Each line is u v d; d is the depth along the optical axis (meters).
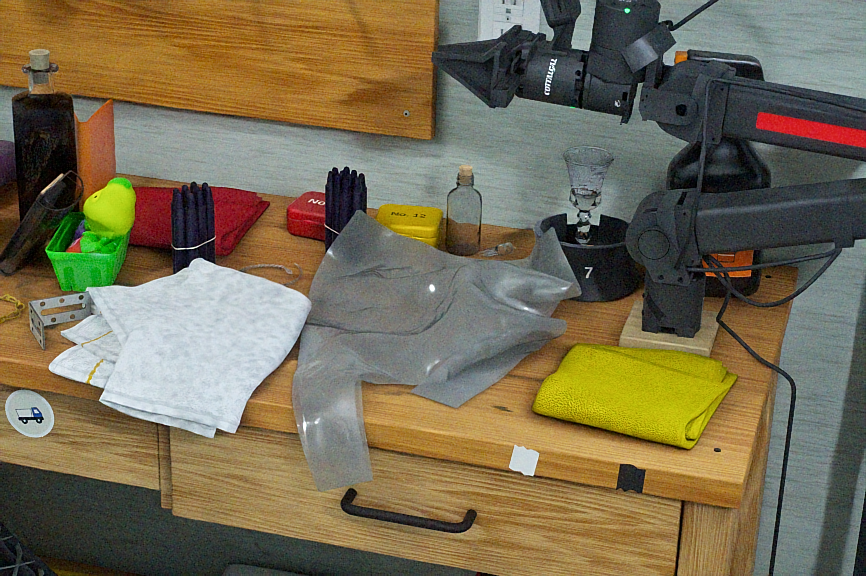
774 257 2.099
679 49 2.031
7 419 1.895
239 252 2.078
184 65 2.181
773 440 2.192
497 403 1.776
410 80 2.110
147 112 2.245
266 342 1.828
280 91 2.160
